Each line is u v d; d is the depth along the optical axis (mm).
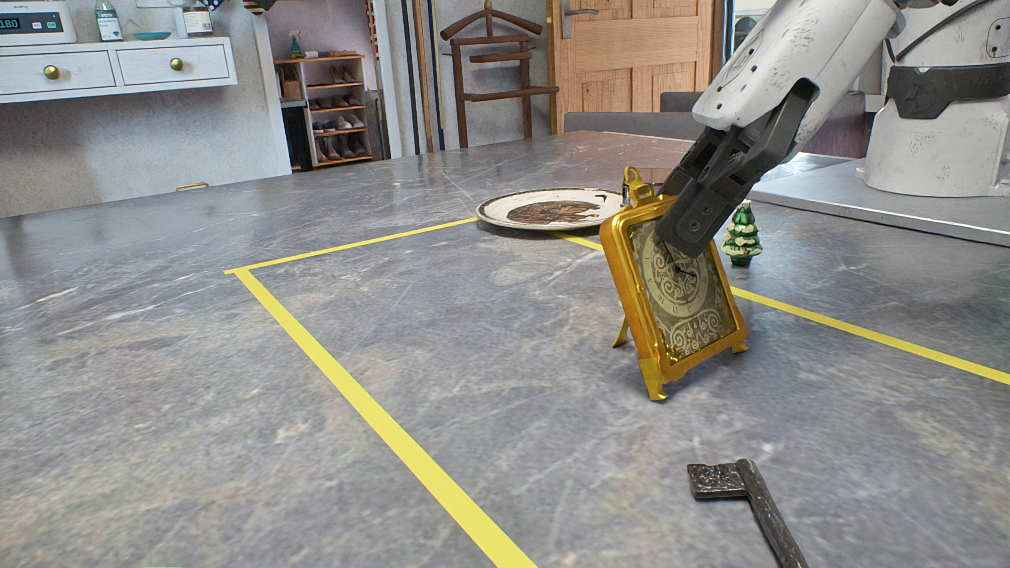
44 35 1668
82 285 688
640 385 424
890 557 277
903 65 768
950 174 753
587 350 476
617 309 544
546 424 388
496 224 763
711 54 3092
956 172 751
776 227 737
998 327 472
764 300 543
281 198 1049
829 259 628
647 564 281
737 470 326
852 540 287
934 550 279
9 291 684
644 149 1285
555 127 2673
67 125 1919
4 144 1850
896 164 787
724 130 429
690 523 303
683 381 426
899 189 783
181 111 2071
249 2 2048
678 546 290
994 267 583
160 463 373
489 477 344
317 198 1032
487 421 395
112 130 1983
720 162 389
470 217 862
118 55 1721
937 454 340
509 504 323
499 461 356
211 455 378
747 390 411
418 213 899
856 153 2050
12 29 1630
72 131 1929
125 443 395
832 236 695
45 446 397
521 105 2756
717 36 3132
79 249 826
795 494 317
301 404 427
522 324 527
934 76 736
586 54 2664
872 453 344
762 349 461
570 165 1171
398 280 644
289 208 976
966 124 739
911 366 427
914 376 415
